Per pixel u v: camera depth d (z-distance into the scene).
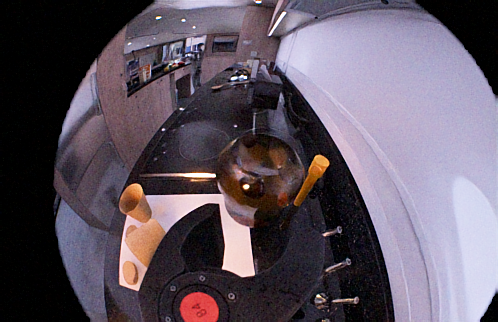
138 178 0.247
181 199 0.259
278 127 0.482
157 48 2.026
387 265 0.194
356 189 0.296
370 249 0.228
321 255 0.088
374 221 0.241
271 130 0.460
